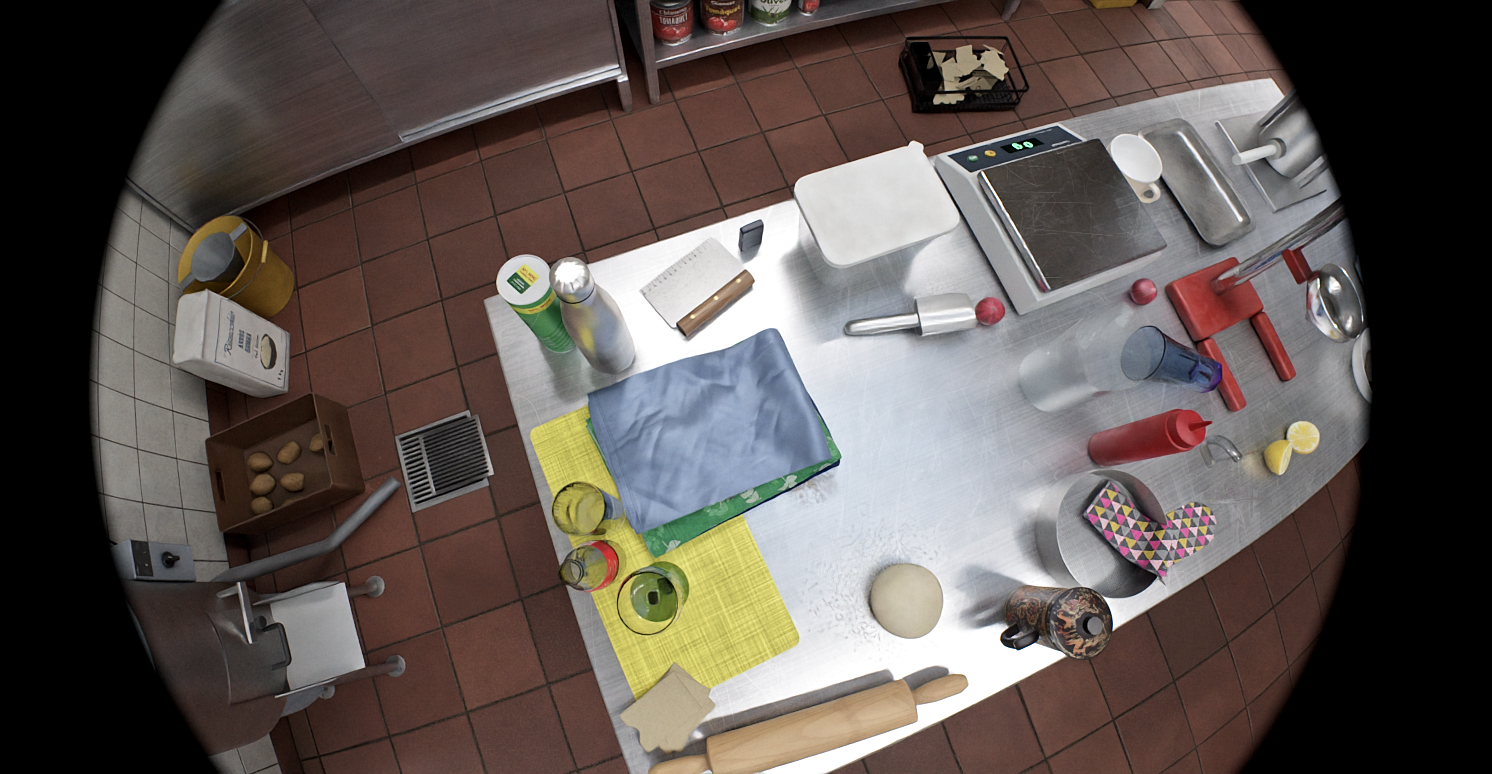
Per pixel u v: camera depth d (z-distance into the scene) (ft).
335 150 5.461
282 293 5.720
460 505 5.337
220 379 4.859
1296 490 2.586
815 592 2.423
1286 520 5.469
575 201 6.265
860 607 2.410
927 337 2.756
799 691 2.311
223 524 4.723
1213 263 2.935
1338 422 2.698
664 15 5.717
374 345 5.757
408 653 4.950
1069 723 4.913
